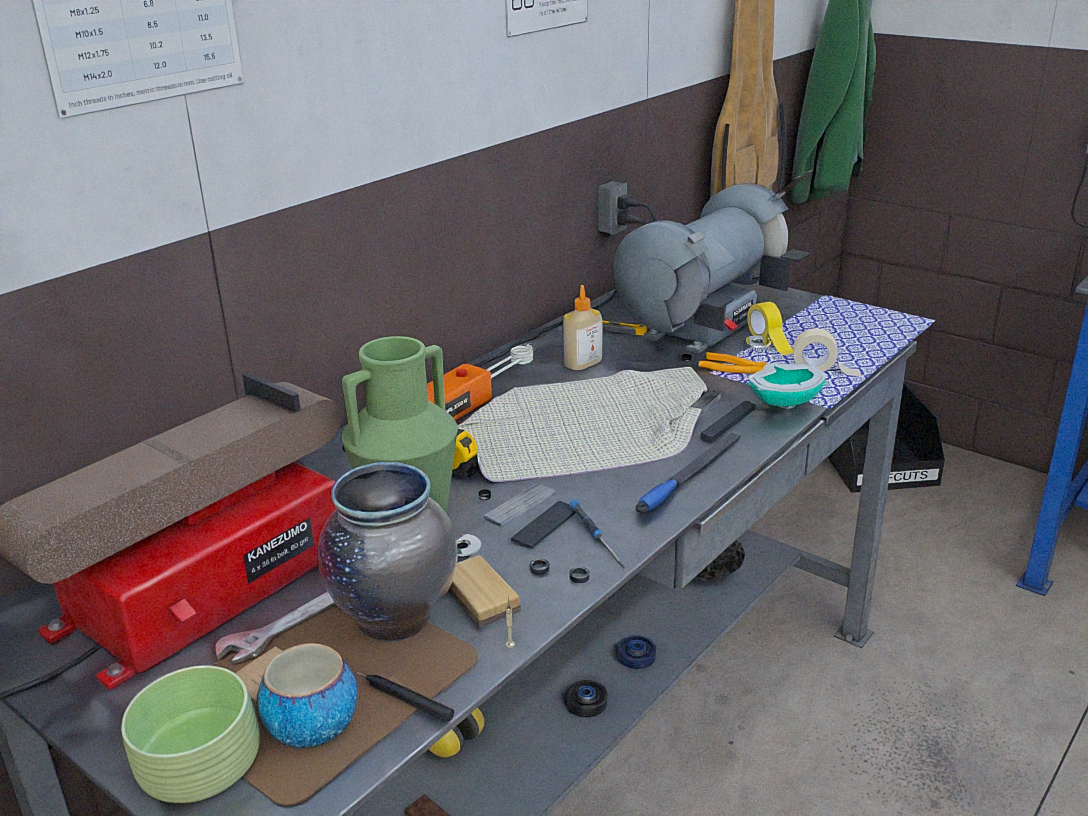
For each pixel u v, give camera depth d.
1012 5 3.050
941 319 3.533
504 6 2.032
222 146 1.630
